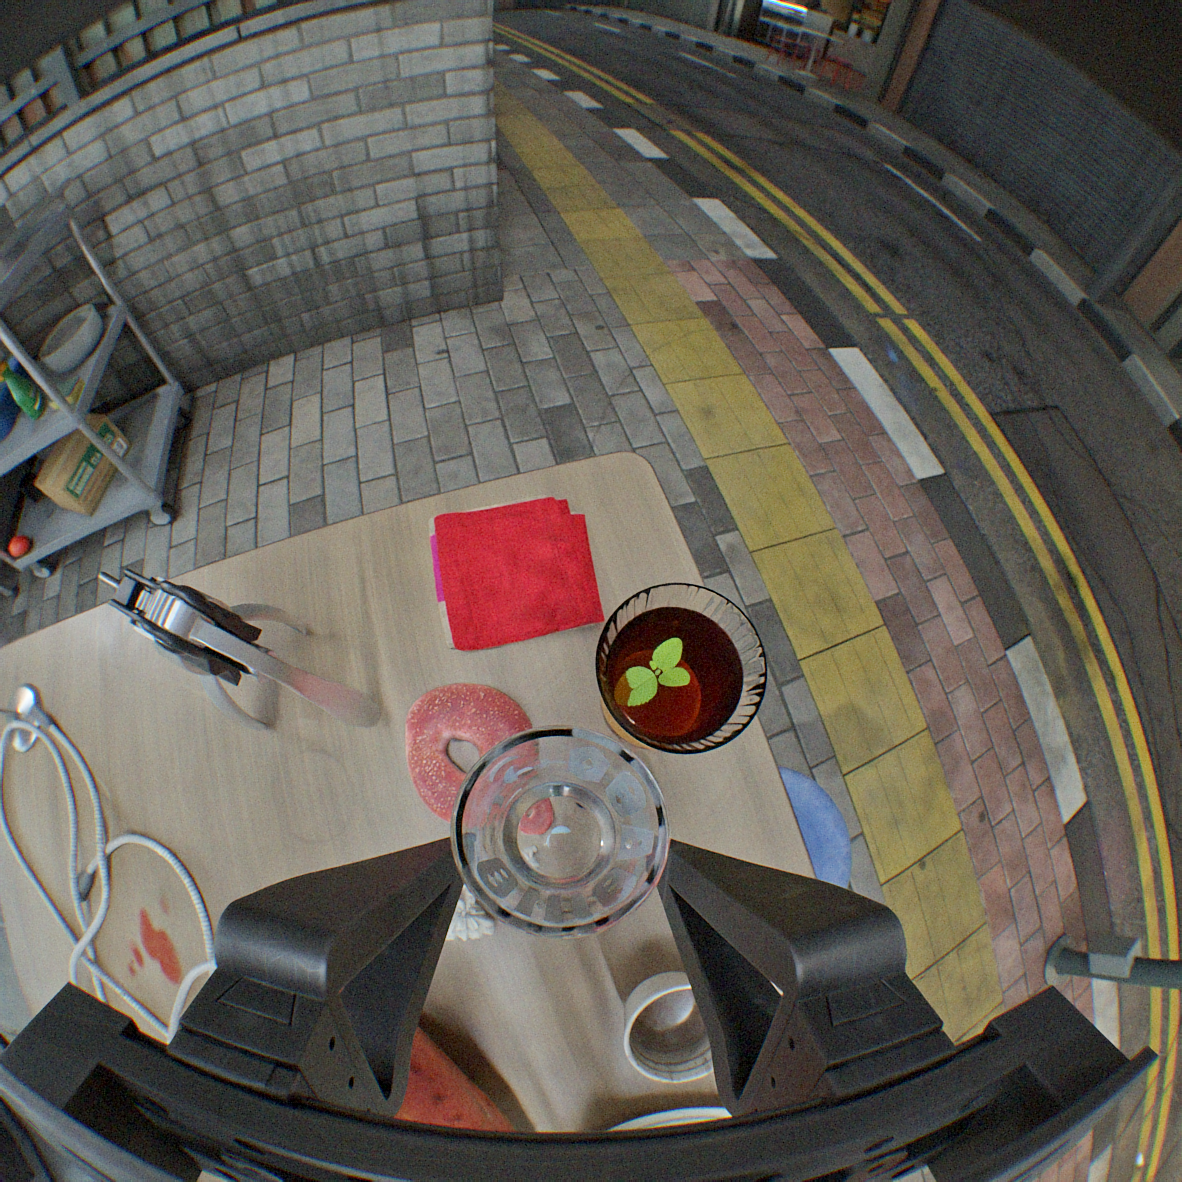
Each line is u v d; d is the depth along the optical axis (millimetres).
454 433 1335
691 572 379
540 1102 219
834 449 1427
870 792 1031
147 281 935
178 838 263
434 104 882
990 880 936
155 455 1077
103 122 470
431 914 97
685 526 1270
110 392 1162
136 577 187
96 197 627
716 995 79
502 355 1470
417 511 382
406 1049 68
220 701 245
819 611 1204
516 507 381
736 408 1451
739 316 1651
